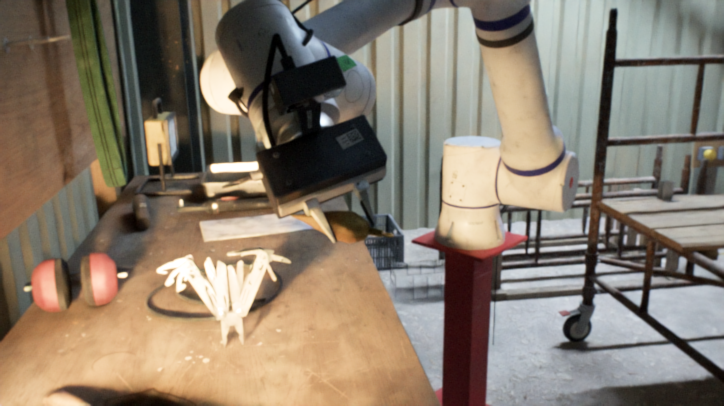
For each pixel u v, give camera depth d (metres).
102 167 1.390
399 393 0.818
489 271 1.852
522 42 1.304
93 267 1.049
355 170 0.680
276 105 0.641
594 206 2.497
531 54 1.336
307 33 0.787
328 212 0.686
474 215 1.731
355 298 1.099
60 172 1.308
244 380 0.855
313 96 0.611
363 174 0.695
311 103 0.640
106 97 1.354
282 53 0.627
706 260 1.880
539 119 1.457
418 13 1.231
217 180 1.929
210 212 1.588
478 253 1.710
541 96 1.422
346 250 1.328
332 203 1.671
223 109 0.950
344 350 0.927
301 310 1.058
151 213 1.617
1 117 1.031
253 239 1.408
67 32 1.411
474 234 1.732
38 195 1.176
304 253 1.317
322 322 1.014
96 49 1.316
